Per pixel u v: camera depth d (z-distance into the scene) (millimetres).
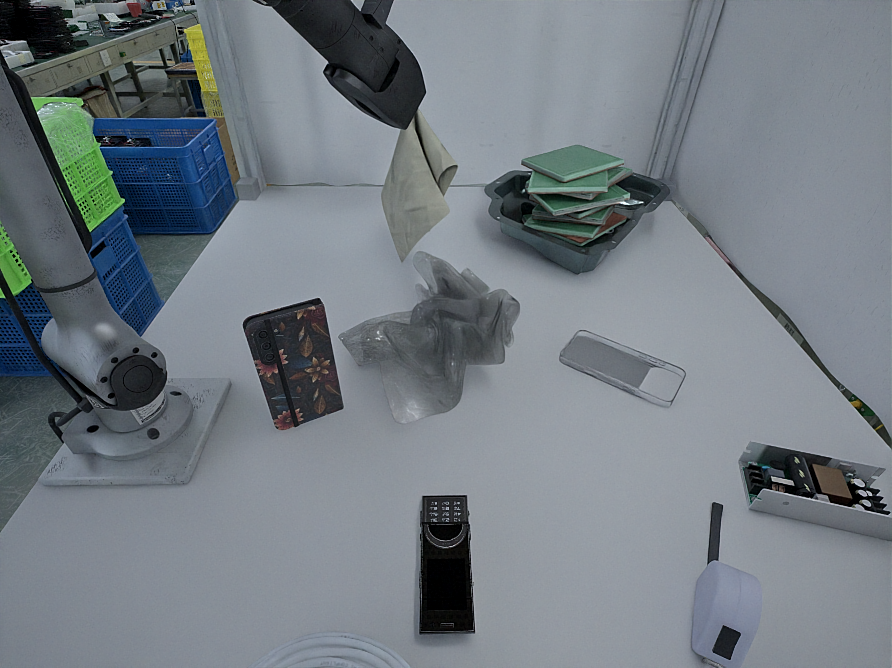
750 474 518
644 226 991
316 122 1054
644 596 436
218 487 516
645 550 469
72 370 468
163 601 428
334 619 419
